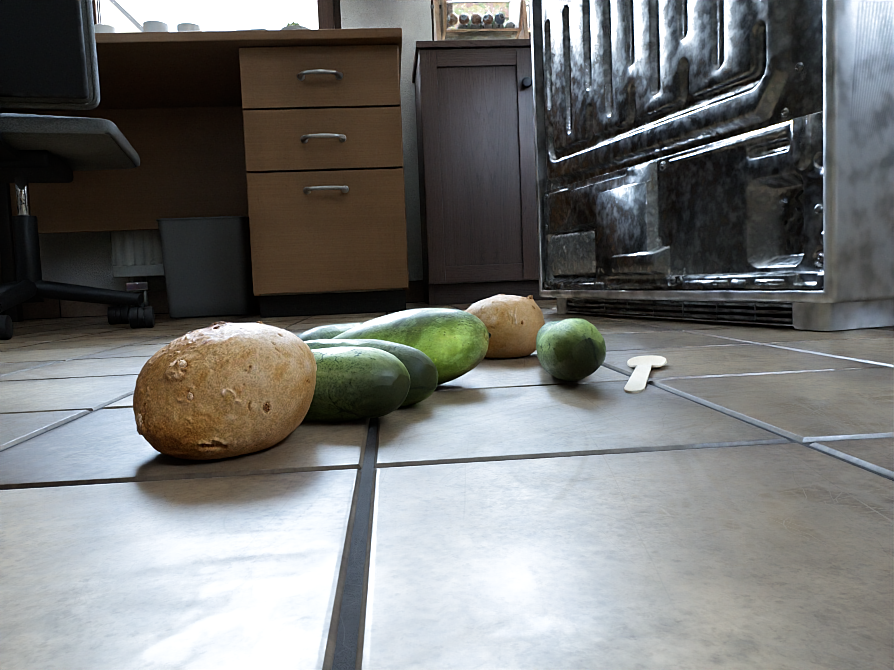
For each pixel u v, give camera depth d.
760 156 0.913
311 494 0.273
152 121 2.377
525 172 2.278
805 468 0.281
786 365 0.573
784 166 0.874
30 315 2.577
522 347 0.688
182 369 0.321
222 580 0.196
